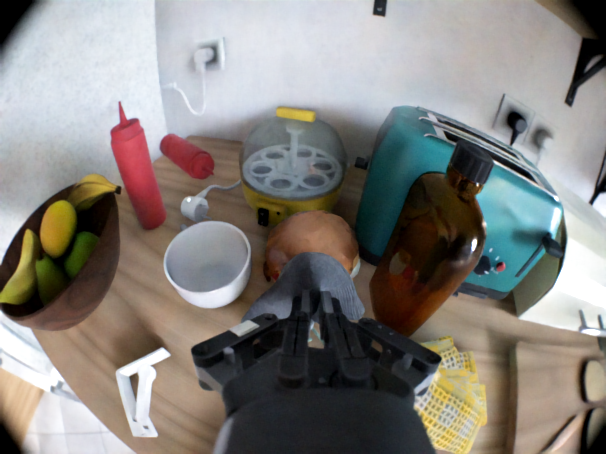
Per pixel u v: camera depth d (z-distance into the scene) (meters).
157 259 0.310
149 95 0.433
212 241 0.301
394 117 0.247
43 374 0.577
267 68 0.422
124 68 0.327
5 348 0.152
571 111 0.218
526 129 0.300
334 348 0.114
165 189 0.419
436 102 0.365
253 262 0.323
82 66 0.229
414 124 0.228
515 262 0.228
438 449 0.153
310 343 0.253
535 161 0.333
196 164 0.404
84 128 0.299
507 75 0.260
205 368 0.100
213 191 0.420
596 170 0.242
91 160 0.345
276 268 0.241
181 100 0.524
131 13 0.256
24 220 0.213
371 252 0.307
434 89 0.349
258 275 0.310
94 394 0.162
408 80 0.358
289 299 0.210
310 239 0.234
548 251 0.171
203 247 0.300
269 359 0.106
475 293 0.282
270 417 0.051
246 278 0.251
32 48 0.110
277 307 0.216
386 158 0.234
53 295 0.175
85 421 0.593
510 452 0.122
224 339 0.115
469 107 0.341
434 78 0.335
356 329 0.142
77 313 0.172
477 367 0.224
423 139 0.205
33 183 0.219
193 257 0.294
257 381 0.090
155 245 0.326
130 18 0.263
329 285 0.192
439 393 0.179
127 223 0.352
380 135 0.273
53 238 0.179
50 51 0.147
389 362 0.120
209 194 0.414
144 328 0.238
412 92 0.371
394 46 0.321
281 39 0.370
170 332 0.242
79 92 0.252
